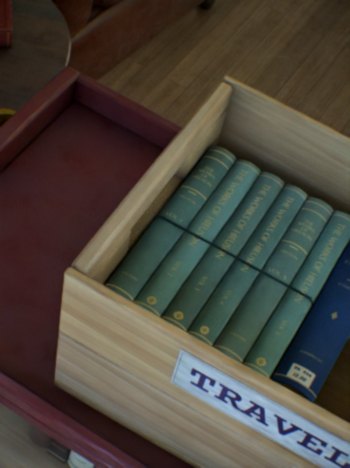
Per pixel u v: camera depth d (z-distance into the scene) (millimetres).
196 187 850
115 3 2024
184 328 768
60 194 997
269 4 2615
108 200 1001
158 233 815
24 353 885
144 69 2388
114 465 823
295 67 2477
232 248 818
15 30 1607
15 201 983
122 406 828
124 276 785
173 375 740
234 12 2571
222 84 855
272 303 794
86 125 1057
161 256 806
